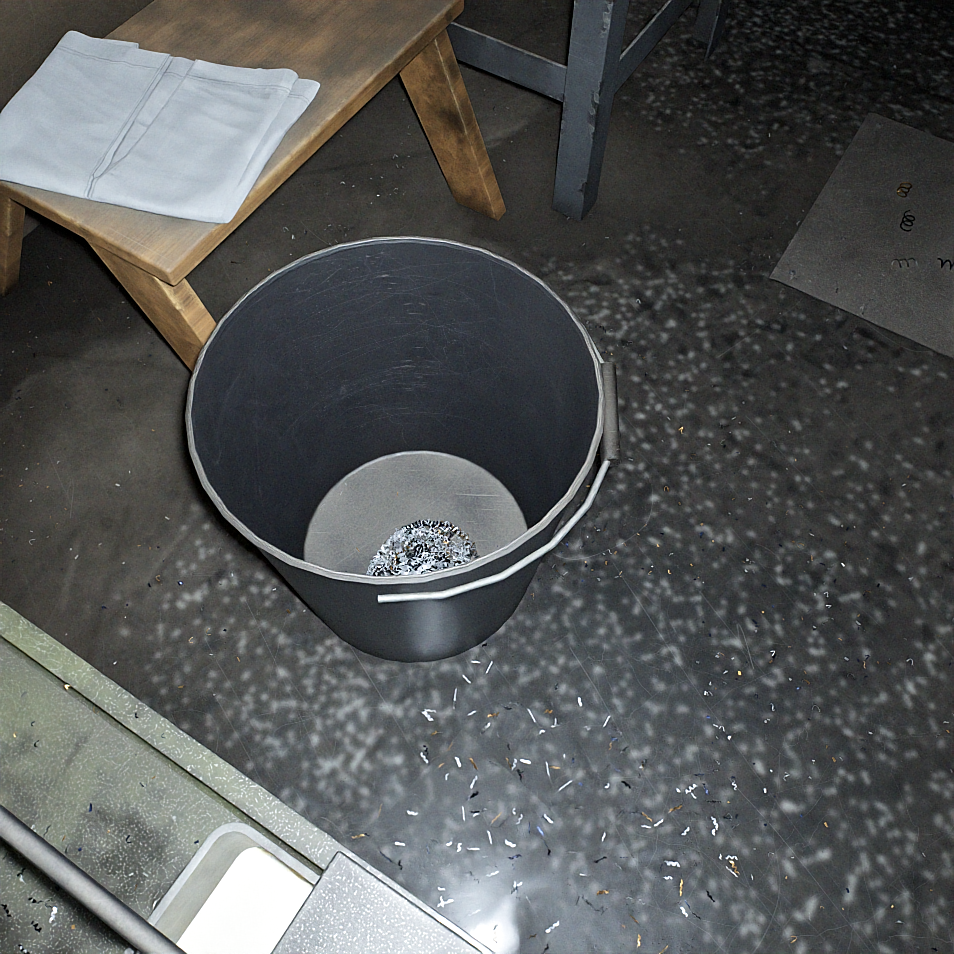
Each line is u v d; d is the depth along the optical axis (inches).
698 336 37.56
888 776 28.68
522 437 30.56
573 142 37.35
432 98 37.03
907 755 29.01
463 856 27.43
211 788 24.29
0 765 25.84
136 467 34.23
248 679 30.15
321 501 33.30
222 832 20.59
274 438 28.72
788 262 39.56
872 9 49.04
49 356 36.85
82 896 17.05
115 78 30.09
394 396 31.67
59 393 35.93
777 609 31.51
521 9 48.78
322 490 33.09
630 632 31.06
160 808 25.29
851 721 29.56
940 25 48.37
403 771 28.68
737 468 34.37
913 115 44.65
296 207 41.17
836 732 29.37
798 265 39.48
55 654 26.10
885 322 37.90
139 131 28.89
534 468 30.64
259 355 26.37
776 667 30.46
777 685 30.15
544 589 31.84
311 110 29.83
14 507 33.34
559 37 47.57
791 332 37.70
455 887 27.00
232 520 21.33
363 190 41.74
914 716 29.65
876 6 49.18
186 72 30.43
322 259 25.78
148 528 32.94
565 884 27.05
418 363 30.34
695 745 29.14
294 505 31.27
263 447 28.16
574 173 38.67
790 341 37.46
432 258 26.42
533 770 28.72
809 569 32.28
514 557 22.47
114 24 38.89
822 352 37.18
